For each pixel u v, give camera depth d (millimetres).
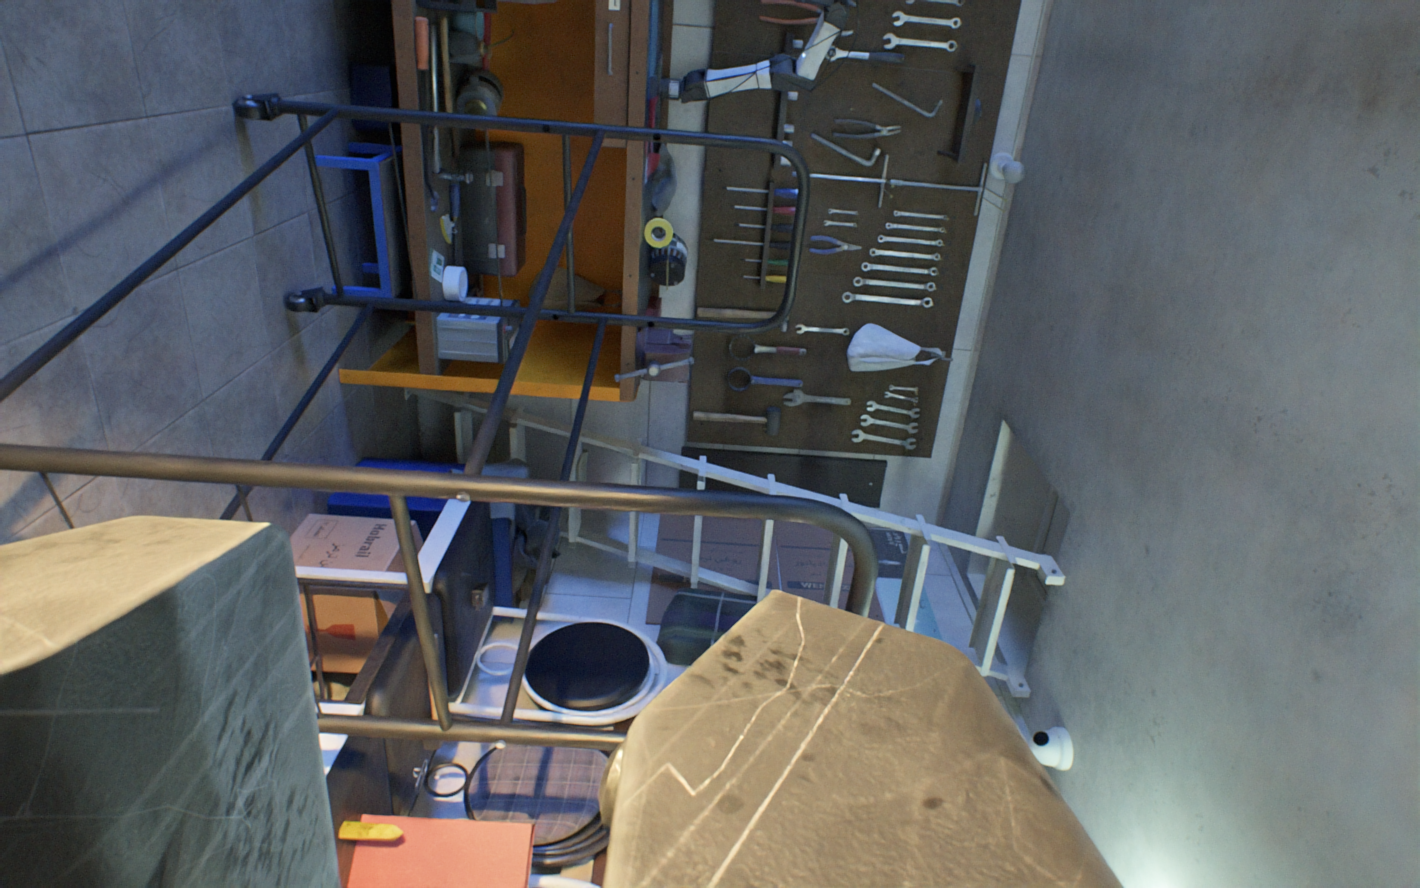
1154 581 1851
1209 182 1745
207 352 1796
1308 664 1382
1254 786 1490
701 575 2850
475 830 1510
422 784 1931
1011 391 2772
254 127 1920
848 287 2970
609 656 2356
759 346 3037
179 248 1325
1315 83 1457
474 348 2515
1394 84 1290
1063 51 2528
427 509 2429
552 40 2649
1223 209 1692
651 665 2401
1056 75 2569
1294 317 1469
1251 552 1540
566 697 2219
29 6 1276
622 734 1237
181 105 1651
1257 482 1536
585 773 1968
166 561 60
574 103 2728
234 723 66
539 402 3184
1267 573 1494
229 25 1794
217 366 1838
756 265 2935
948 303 2997
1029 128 2761
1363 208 1332
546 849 1820
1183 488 1766
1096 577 2114
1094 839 2032
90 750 50
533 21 2626
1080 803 2114
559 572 2981
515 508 2520
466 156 2578
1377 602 1255
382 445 2865
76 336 1119
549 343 2902
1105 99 2236
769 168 2798
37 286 1324
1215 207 1719
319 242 2287
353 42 2410
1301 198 1472
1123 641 1963
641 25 2084
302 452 2272
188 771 60
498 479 939
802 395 3123
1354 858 1267
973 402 3145
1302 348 1445
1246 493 1565
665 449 3271
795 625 61
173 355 1679
